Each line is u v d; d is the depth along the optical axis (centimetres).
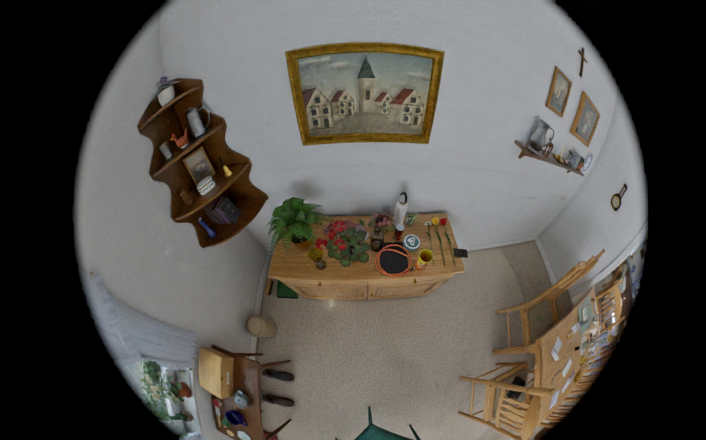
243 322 113.4
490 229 150.3
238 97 57.4
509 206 121.9
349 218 123.5
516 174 93.7
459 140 79.5
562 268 118.4
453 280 161.9
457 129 74.6
